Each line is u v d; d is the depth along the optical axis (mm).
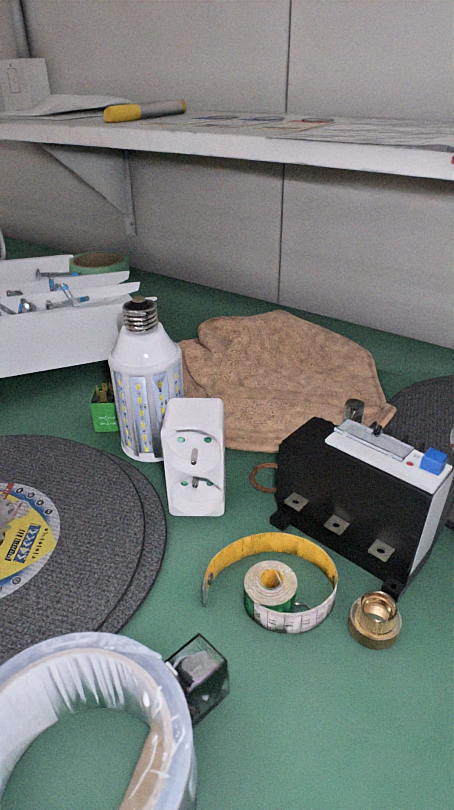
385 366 572
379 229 615
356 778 237
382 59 527
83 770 241
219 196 726
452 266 585
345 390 494
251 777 238
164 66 680
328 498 327
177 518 381
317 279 696
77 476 401
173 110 599
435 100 517
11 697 228
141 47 686
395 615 286
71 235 957
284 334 529
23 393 530
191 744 204
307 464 327
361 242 636
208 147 428
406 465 287
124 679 243
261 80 613
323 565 334
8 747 235
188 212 772
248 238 731
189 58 654
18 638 292
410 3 489
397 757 244
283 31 571
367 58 535
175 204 779
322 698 269
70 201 915
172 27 647
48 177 920
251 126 468
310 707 266
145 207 817
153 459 433
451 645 293
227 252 764
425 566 341
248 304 724
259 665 285
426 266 602
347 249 651
